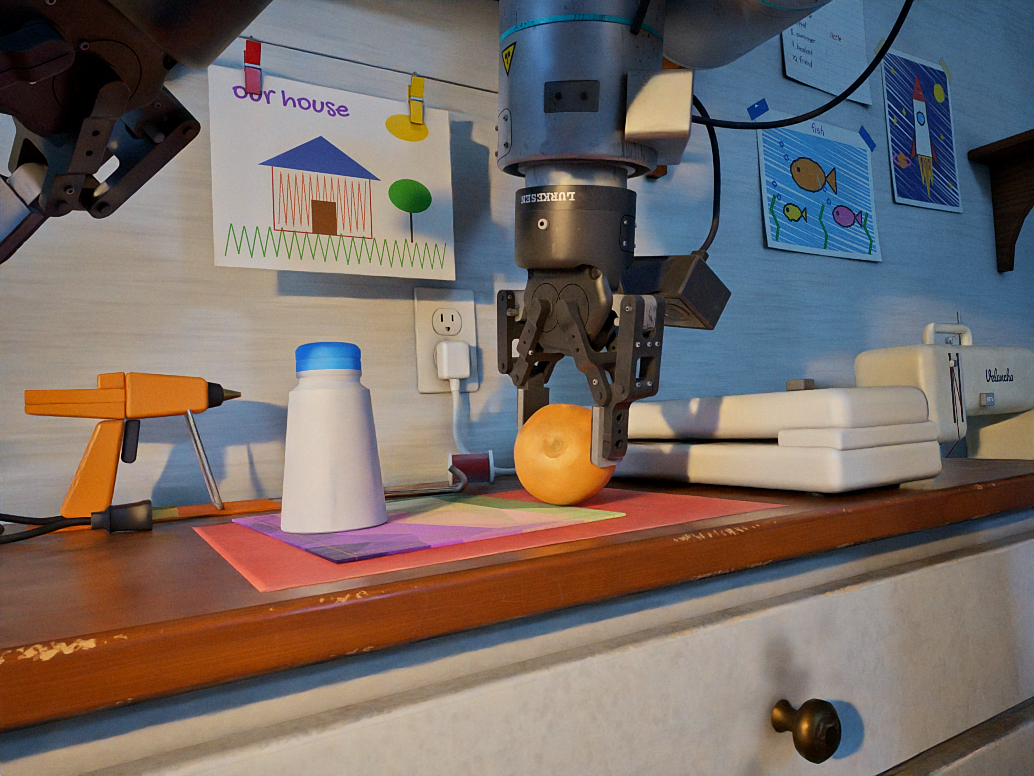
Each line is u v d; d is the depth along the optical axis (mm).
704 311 468
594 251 402
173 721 253
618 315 403
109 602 259
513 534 364
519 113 393
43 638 216
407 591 268
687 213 950
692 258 459
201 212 640
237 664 235
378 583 268
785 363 1032
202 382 542
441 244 680
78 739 238
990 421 988
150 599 261
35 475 565
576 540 339
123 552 372
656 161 414
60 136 261
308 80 698
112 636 220
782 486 460
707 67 466
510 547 327
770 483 467
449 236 684
